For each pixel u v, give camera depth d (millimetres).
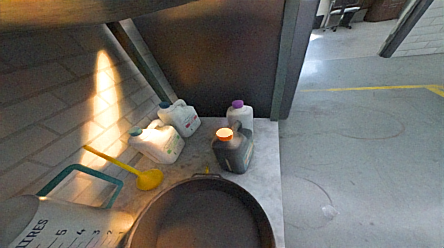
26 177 435
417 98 1026
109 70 645
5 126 394
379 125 885
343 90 1272
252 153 661
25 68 422
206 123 938
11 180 409
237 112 604
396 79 1273
